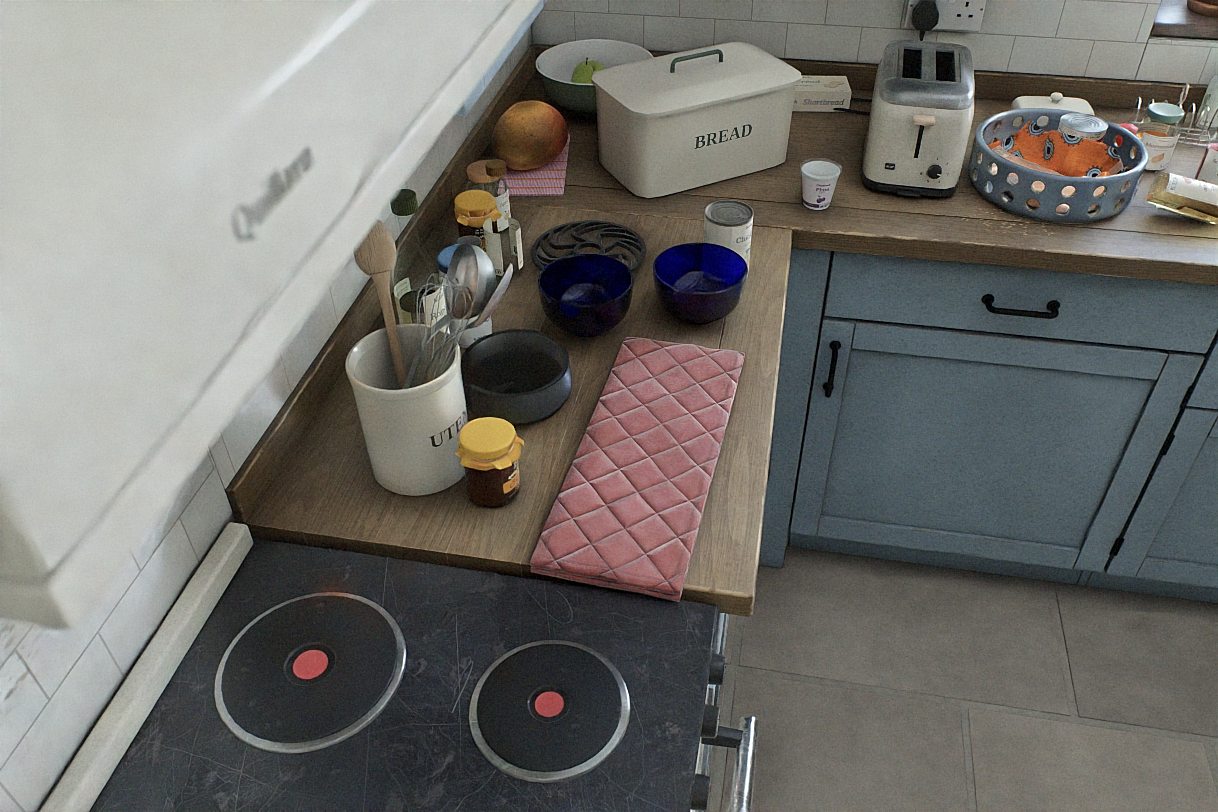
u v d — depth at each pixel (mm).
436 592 1109
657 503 1172
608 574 1089
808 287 1800
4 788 842
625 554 1113
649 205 1755
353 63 262
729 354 1388
